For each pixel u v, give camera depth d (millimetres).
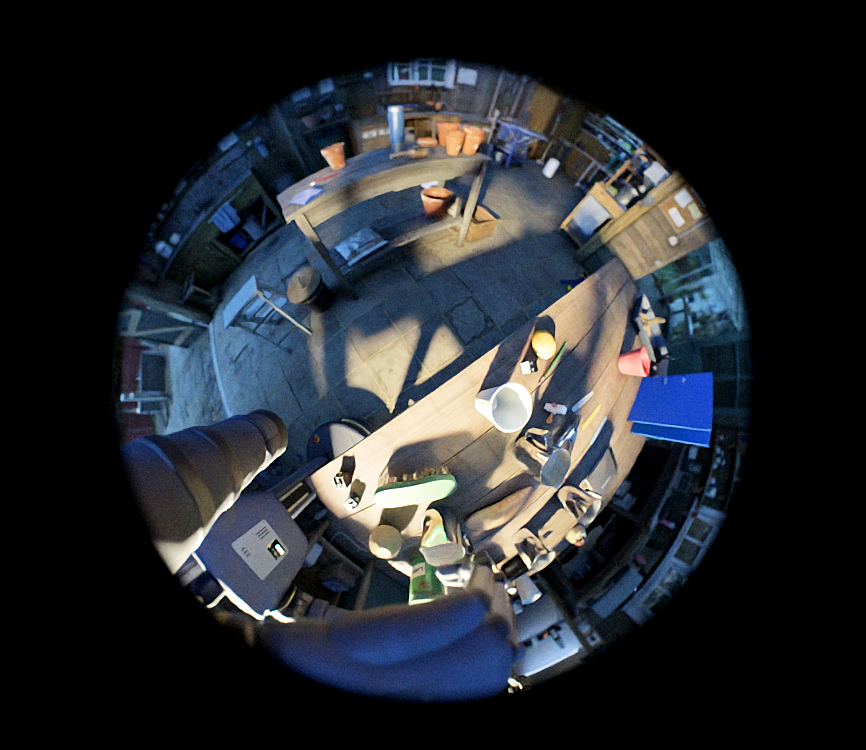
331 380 1077
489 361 338
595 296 383
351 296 1045
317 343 1079
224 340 979
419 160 370
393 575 1005
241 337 1008
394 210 1185
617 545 578
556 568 664
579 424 351
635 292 428
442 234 1200
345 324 1103
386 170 354
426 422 322
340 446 812
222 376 963
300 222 371
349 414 1076
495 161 1329
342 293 1111
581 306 372
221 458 51
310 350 1073
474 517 292
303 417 1043
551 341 314
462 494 320
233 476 56
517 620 498
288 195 319
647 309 400
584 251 1149
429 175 460
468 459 324
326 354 1081
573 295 372
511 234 1265
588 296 379
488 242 1232
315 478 296
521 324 1203
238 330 1005
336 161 296
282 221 1020
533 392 342
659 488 474
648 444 850
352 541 1000
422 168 408
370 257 876
